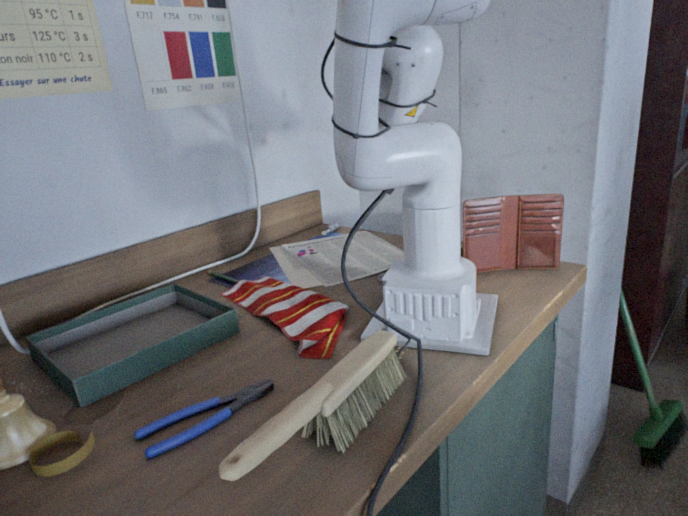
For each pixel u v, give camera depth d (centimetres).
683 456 158.9
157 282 99.7
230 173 113.1
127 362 65.4
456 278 69.1
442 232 67.7
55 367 65.0
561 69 103.8
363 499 45.4
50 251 87.0
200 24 101.6
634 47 113.0
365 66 53.6
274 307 82.9
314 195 130.0
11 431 53.5
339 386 51.5
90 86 87.6
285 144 124.3
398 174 63.1
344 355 69.0
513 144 115.1
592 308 121.5
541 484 107.2
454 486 71.1
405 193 69.3
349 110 57.2
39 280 83.2
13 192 81.3
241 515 44.6
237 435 54.9
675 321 238.6
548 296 81.3
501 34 109.4
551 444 132.9
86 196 90.1
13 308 80.9
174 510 45.7
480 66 114.5
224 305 78.5
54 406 62.9
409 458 50.8
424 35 66.0
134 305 84.4
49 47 81.9
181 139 102.6
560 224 88.7
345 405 52.9
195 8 100.2
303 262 105.4
